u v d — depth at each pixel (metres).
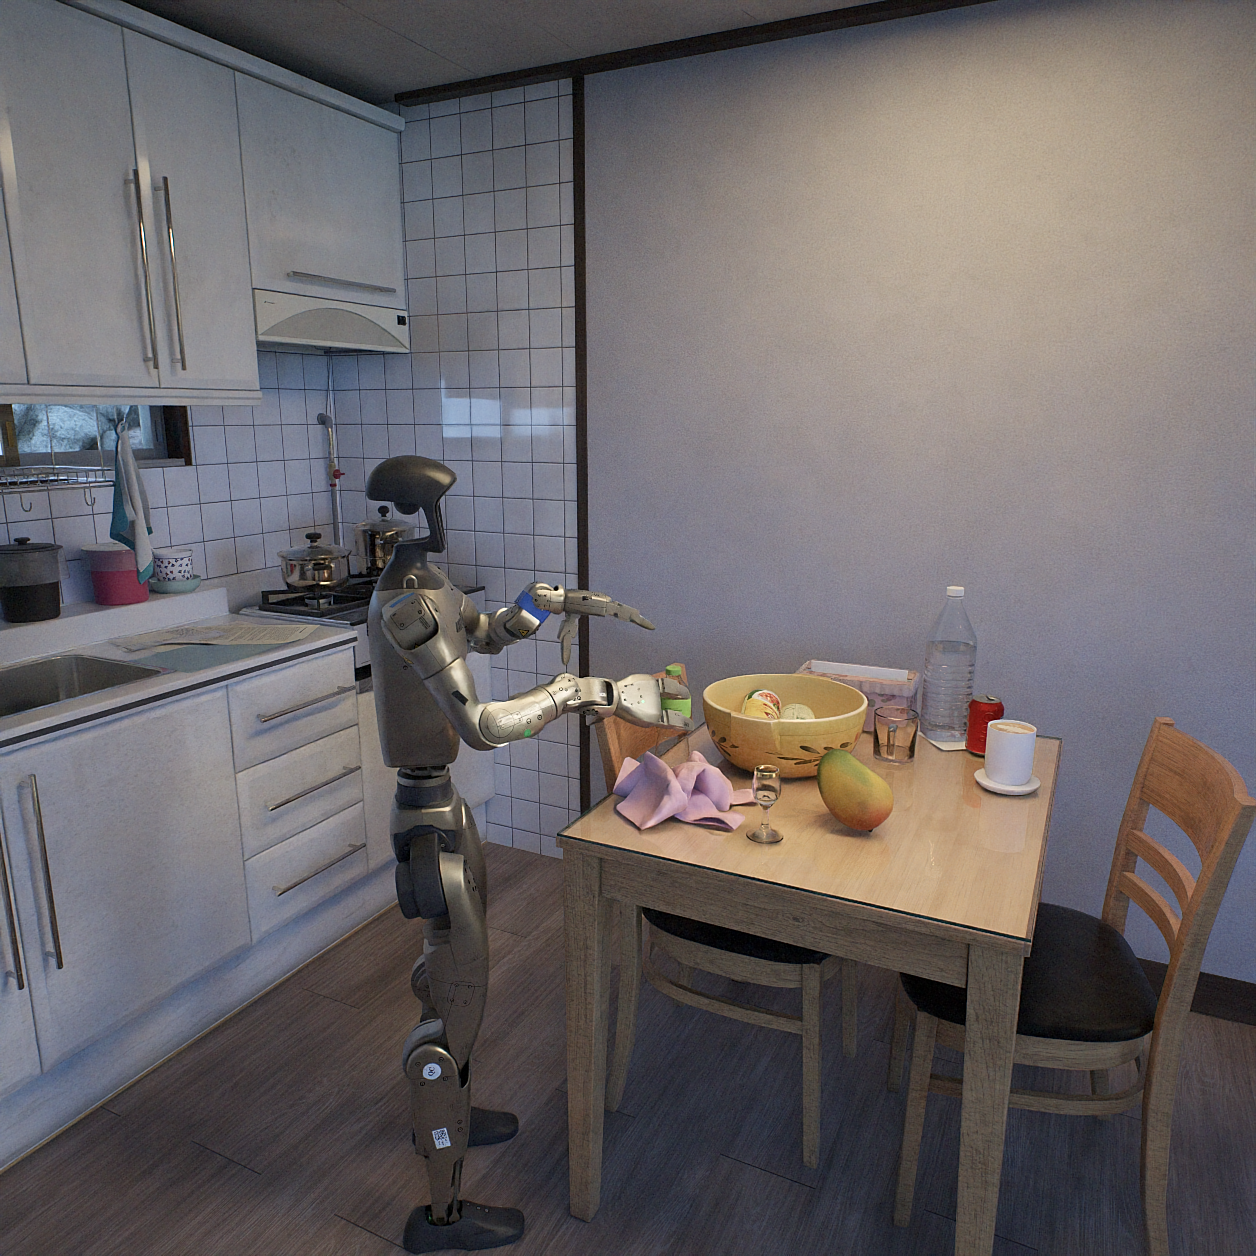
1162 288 2.002
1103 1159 1.806
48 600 2.172
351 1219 1.673
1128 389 2.066
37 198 1.874
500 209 2.668
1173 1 1.898
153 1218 1.676
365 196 2.667
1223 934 2.195
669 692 1.590
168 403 2.188
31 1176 1.768
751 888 1.371
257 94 2.311
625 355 2.584
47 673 2.129
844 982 2.054
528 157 2.598
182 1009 2.111
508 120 2.603
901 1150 1.632
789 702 1.949
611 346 2.598
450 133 2.692
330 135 2.530
